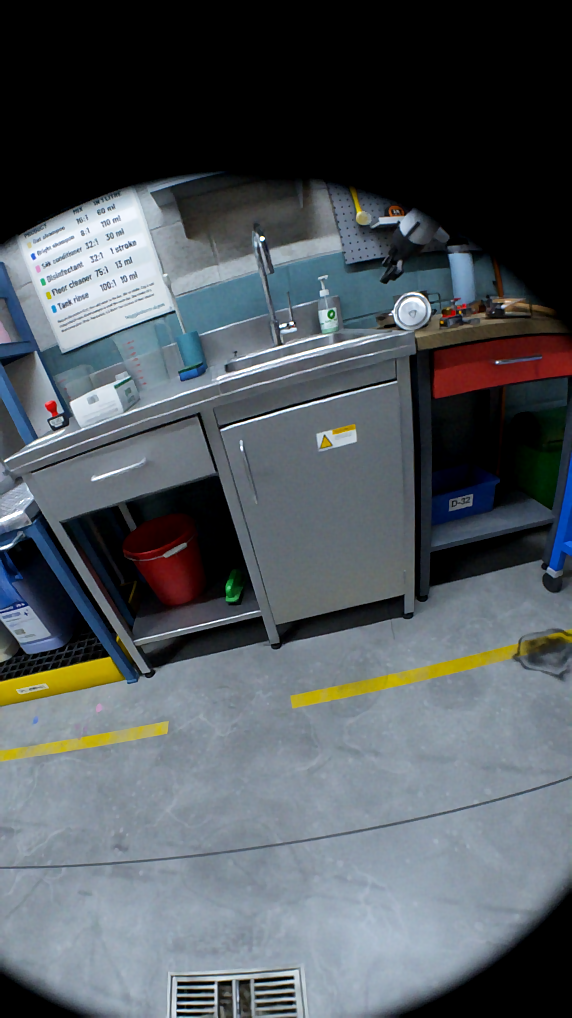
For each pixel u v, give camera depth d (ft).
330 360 2.642
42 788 3.864
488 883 2.243
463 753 2.994
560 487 3.636
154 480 3.179
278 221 3.425
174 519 4.811
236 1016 2.034
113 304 3.850
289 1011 2.103
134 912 2.718
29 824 3.554
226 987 2.315
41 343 4.052
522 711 3.093
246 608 4.305
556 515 3.819
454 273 3.383
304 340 3.818
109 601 4.054
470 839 2.497
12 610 4.659
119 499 3.268
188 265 3.678
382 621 4.408
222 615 4.327
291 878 2.655
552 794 2.517
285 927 2.412
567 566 4.201
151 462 3.085
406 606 4.204
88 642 5.036
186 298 3.884
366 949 2.177
